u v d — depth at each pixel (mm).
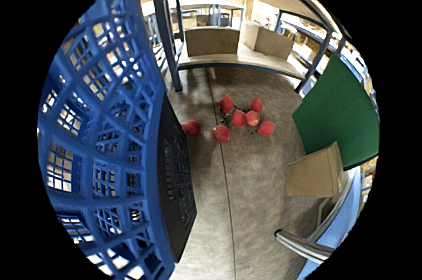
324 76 172
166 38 269
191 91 569
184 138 382
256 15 1925
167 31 240
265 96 561
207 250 218
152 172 104
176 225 113
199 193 340
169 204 121
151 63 112
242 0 1692
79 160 98
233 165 387
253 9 1761
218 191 343
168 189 337
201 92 563
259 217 281
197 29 300
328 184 110
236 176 367
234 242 235
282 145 417
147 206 73
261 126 411
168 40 281
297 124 450
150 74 114
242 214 296
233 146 422
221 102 457
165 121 185
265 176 360
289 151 401
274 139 432
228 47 417
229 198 330
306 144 382
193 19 1035
